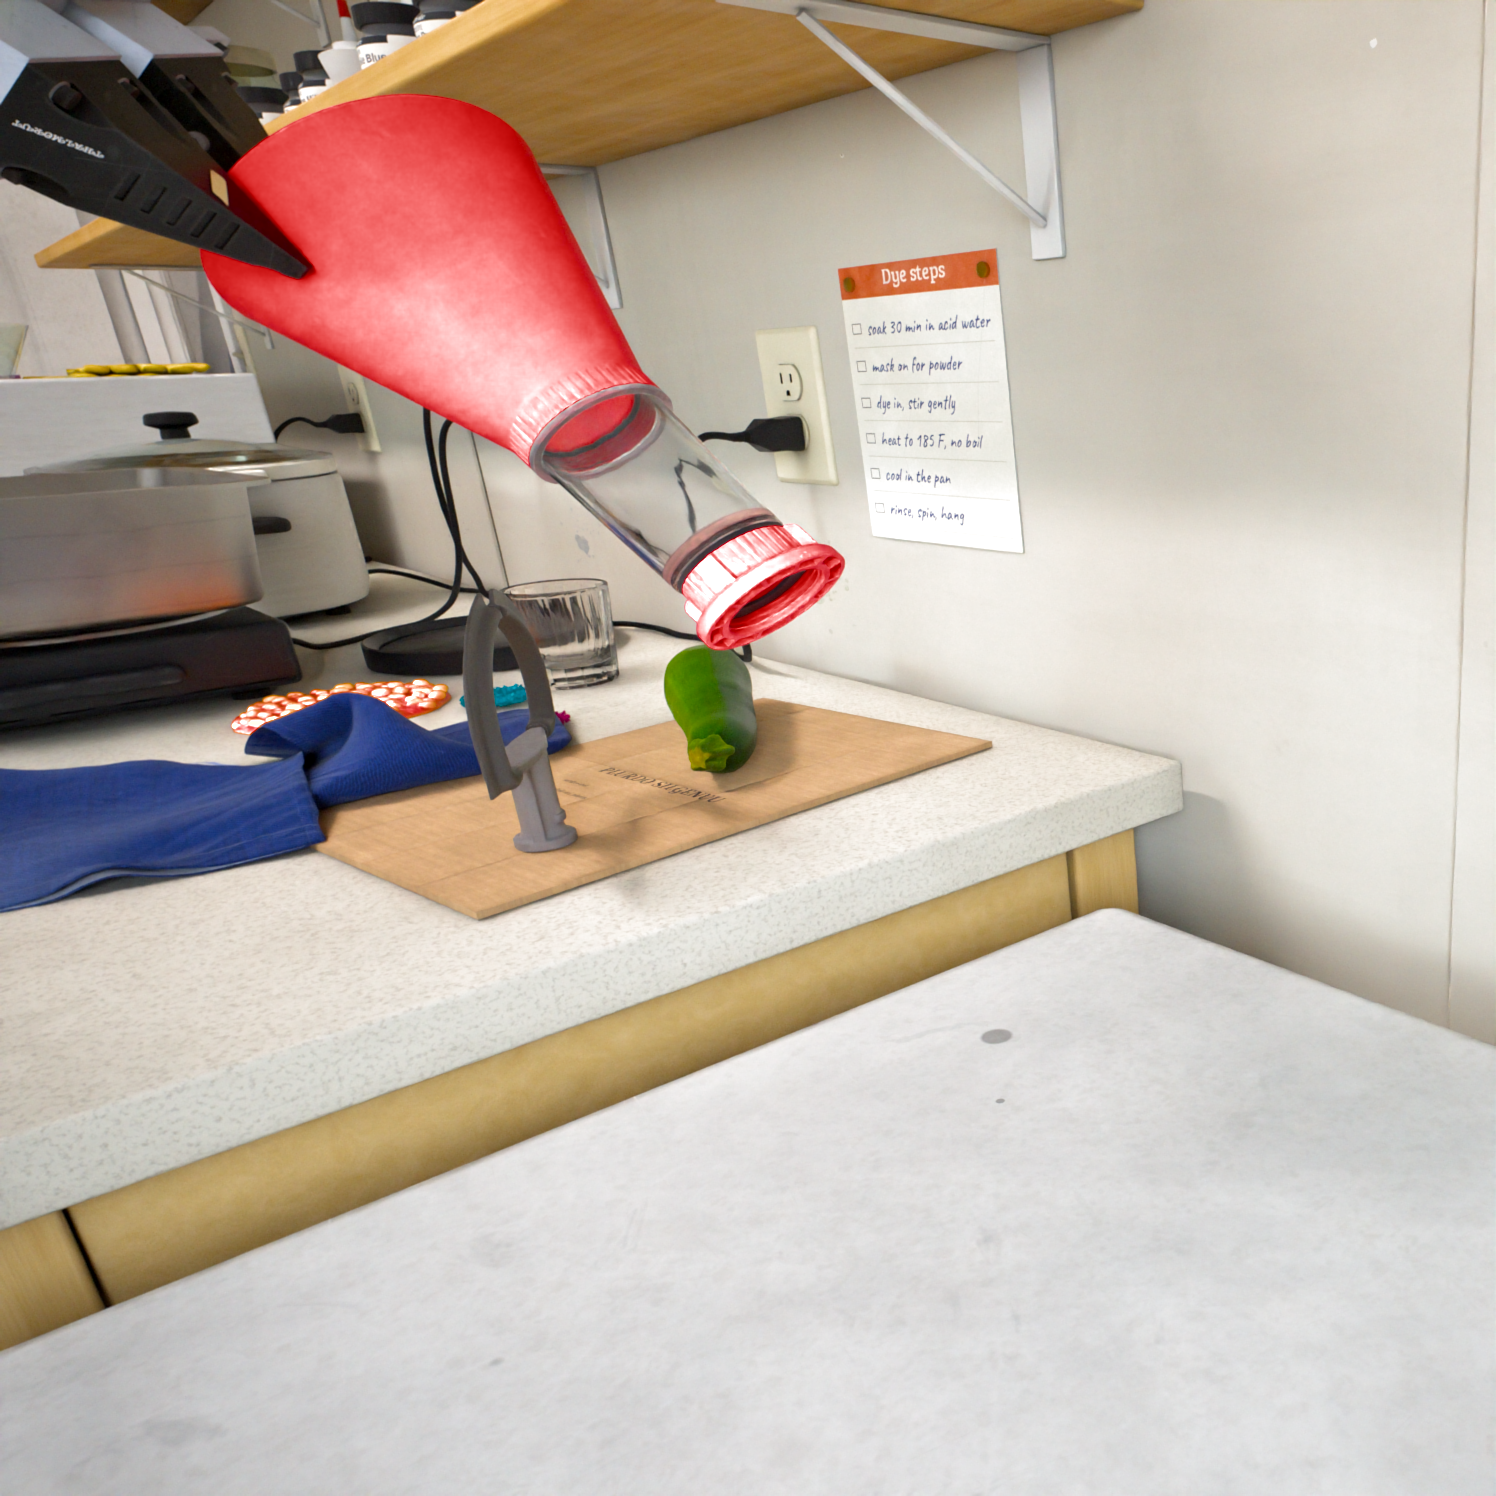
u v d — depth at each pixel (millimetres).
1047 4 602
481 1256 403
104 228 1330
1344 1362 348
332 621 1256
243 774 725
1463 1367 345
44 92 313
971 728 808
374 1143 495
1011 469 782
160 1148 424
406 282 380
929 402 818
